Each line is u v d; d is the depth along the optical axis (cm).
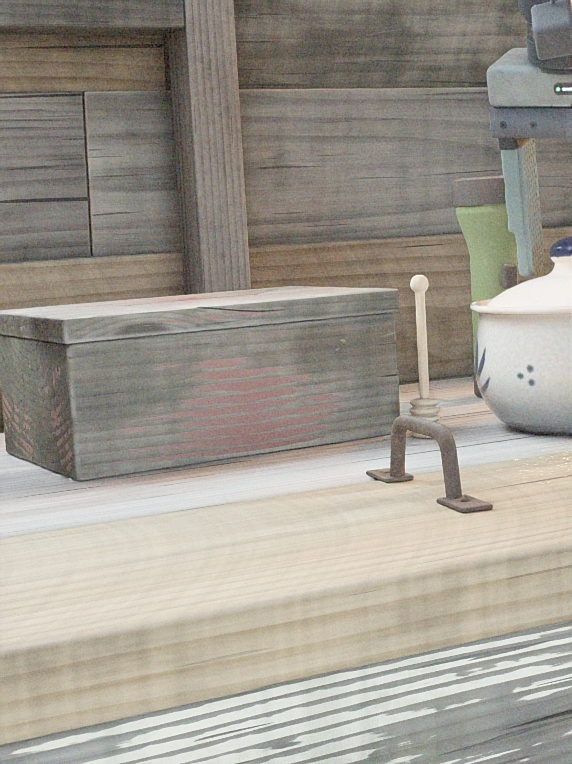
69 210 112.4
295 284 121.6
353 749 59.7
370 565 58.4
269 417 88.5
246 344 87.3
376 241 124.6
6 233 110.4
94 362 82.4
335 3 121.3
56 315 84.4
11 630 51.8
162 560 61.5
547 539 61.2
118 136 113.3
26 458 91.1
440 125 126.9
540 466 78.7
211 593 55.4
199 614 53.0
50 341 83.7
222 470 83.6
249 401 87.7
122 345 83.2
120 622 52.0
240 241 113.9
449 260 128.5
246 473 82.1
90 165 112.6
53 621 52.7
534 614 60.1
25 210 110.8
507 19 129.6
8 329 91.0
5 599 56.3
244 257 114.2
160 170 115.4
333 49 121.9
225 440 87.1
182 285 116.8
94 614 53.3
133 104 113.5
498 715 63.0
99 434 82.9
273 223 120.8
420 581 57.3
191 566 60.1
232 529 67.0
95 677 51.2
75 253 113.2
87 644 51.0
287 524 67.4
